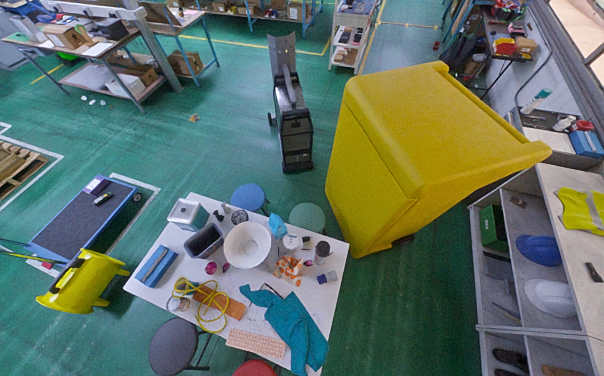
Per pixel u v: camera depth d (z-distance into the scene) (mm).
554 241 1424
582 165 1536
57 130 3112
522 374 1426
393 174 1023
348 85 1263
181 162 2675
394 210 1090
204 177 2533
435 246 1984
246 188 1890
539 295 1344
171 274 1248
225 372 1569
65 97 3553
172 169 2621
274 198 2336
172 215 1262
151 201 2388
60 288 1565
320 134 2825
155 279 1200
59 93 3624
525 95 2374
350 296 1796
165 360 1266
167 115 3180
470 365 1528
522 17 2824
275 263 1254
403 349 1593
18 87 3785
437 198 1093
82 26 2501
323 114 3033
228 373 1566
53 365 1638
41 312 1839
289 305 1126
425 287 1806
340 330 1673
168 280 1231
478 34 3391
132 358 1639
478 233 1942
